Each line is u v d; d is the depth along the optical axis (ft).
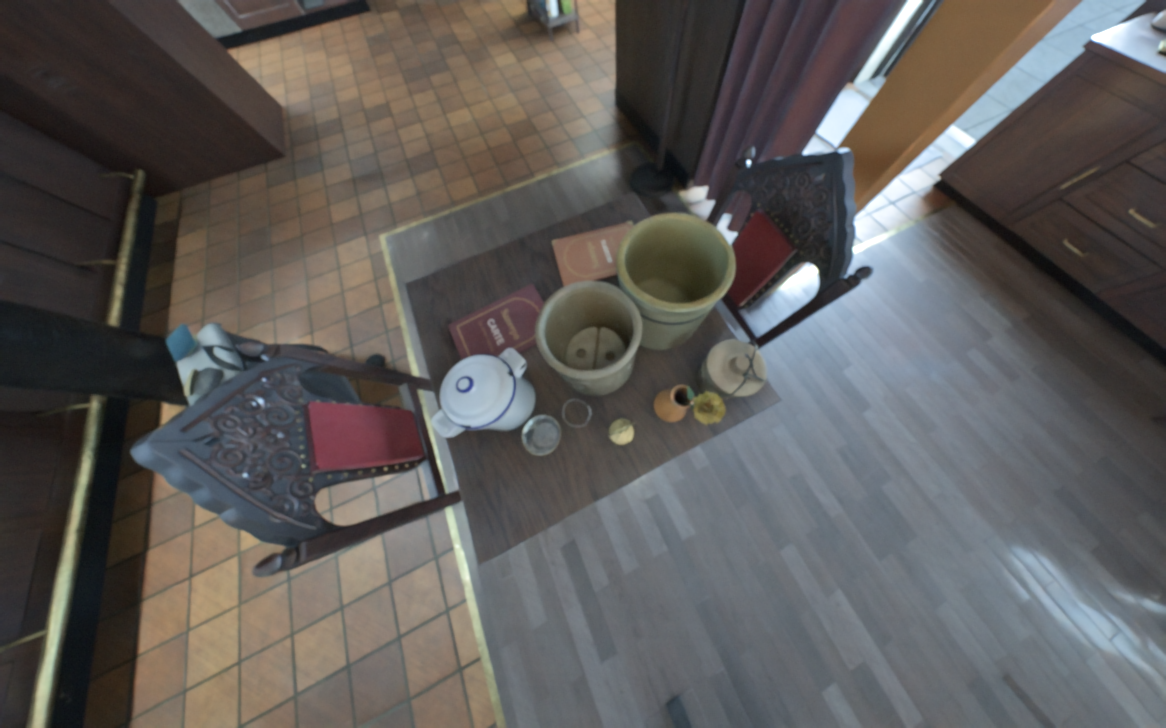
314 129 7.268
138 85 5.235
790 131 3.678
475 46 8.440
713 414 1.278
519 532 1.801
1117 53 3.660
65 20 4.477
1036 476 3.952
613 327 2.174
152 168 6.146
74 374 3.439
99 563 3.895
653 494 4.028
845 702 3.213
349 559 3.868
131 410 4.735
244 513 1.322
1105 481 3.903
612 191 6.151
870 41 2.749
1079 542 3.668
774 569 3.673
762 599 3.567
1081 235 4.491
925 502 3.884
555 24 8.086
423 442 2.603
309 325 5.209
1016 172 4.780
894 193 5.872
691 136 5.248
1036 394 4.345
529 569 3.759
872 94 7.035
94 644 3.621
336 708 3.337
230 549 3.959
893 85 2.548
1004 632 3.381
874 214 5.691
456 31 8.786
